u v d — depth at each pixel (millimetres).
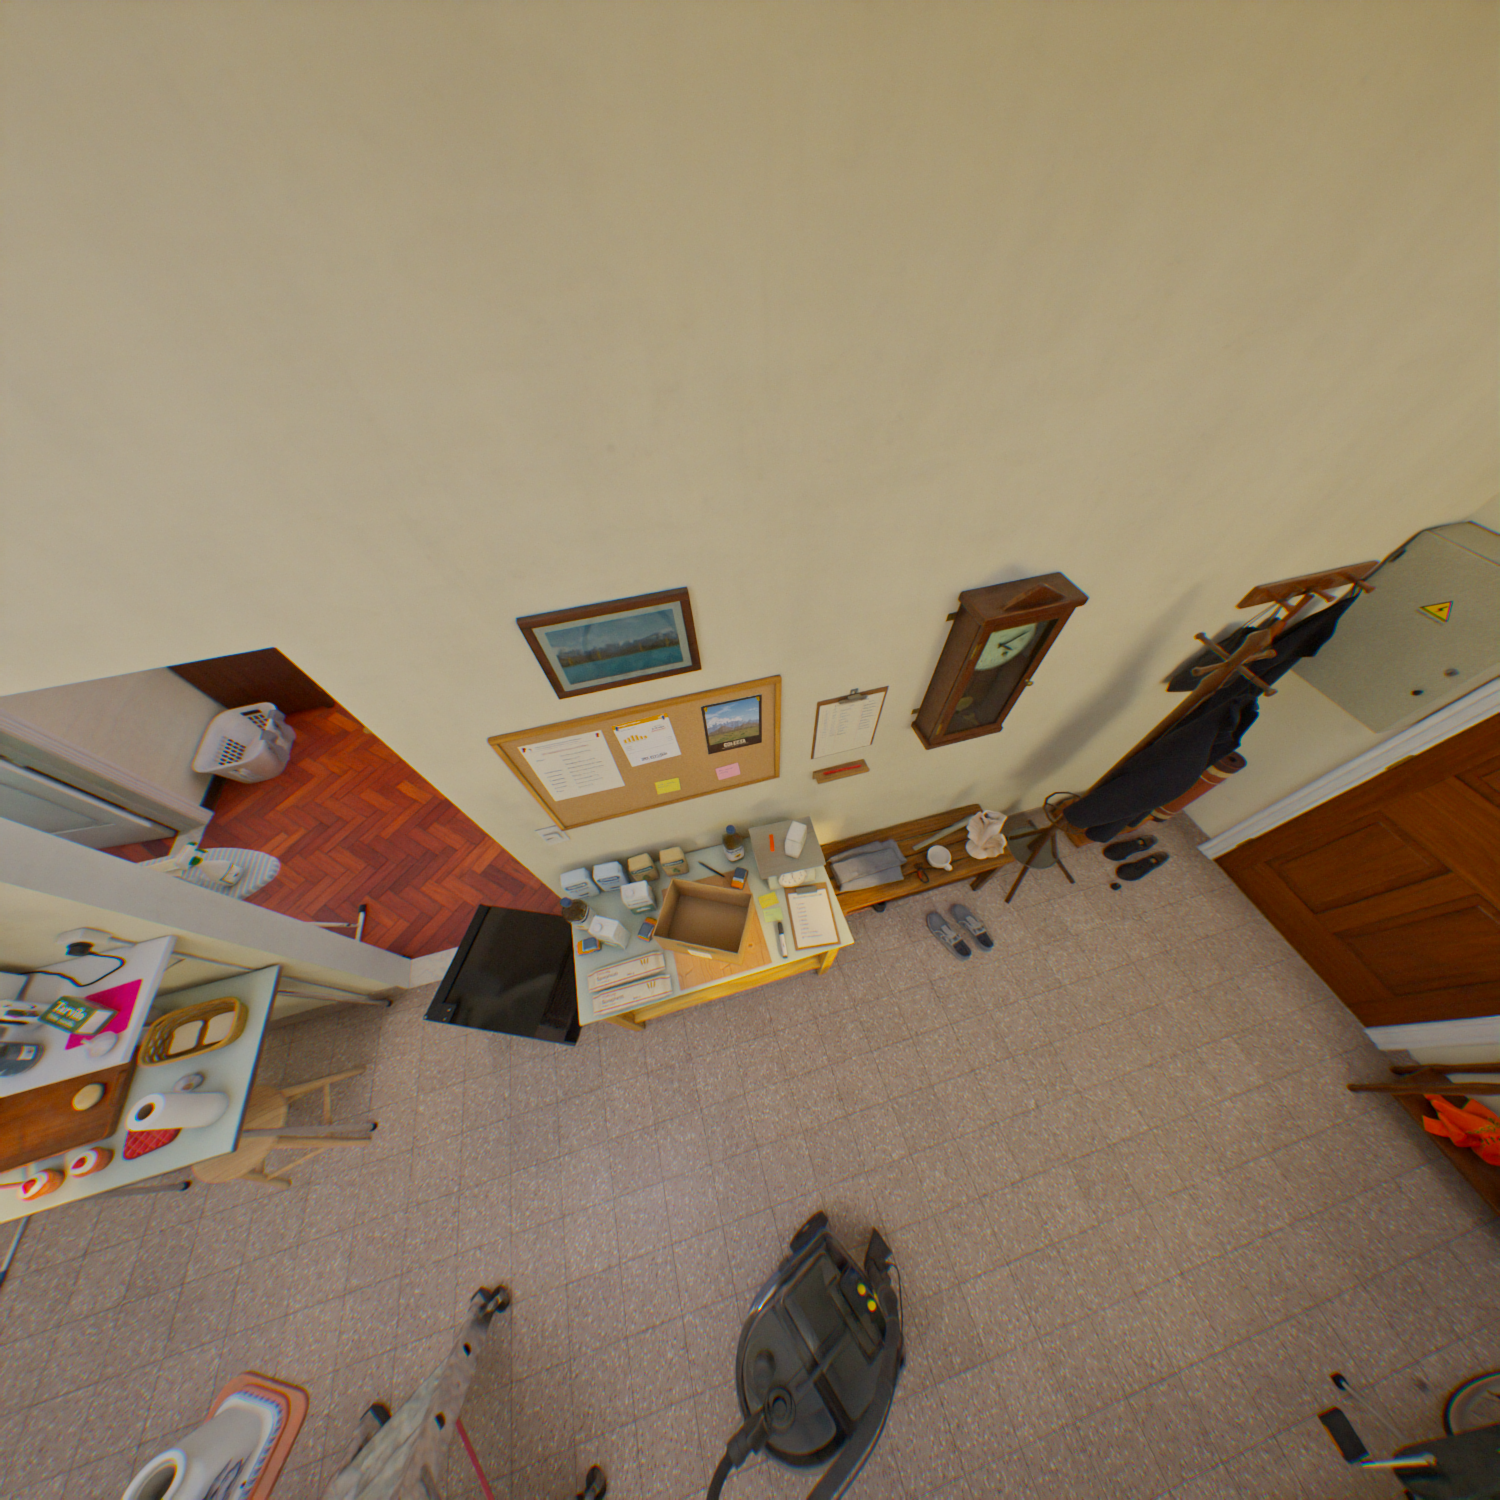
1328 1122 2126
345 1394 1742
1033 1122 2148
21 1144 1580
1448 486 1500
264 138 496
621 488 856
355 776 3302
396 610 921
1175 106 658
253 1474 1604
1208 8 597
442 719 1160
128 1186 2087
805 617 1214
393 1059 2338
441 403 698
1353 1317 1798
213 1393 1750
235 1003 1753
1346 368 1062
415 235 571
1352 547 1625
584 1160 2105
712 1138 2139
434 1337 1817
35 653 813
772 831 1970
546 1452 1659
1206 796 2765
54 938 1420
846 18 532
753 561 1046
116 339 573
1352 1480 1593
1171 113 663
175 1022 1763
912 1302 1843
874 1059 2298
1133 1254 1904
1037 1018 2381
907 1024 2378
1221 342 939
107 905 1384
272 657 3238
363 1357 1792
